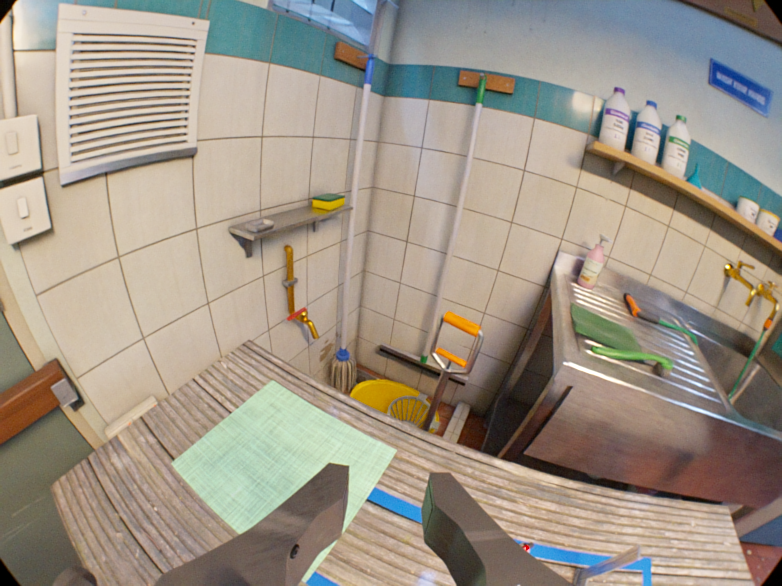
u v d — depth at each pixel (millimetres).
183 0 259
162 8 238
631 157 596
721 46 296
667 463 413
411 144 1058
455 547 72
